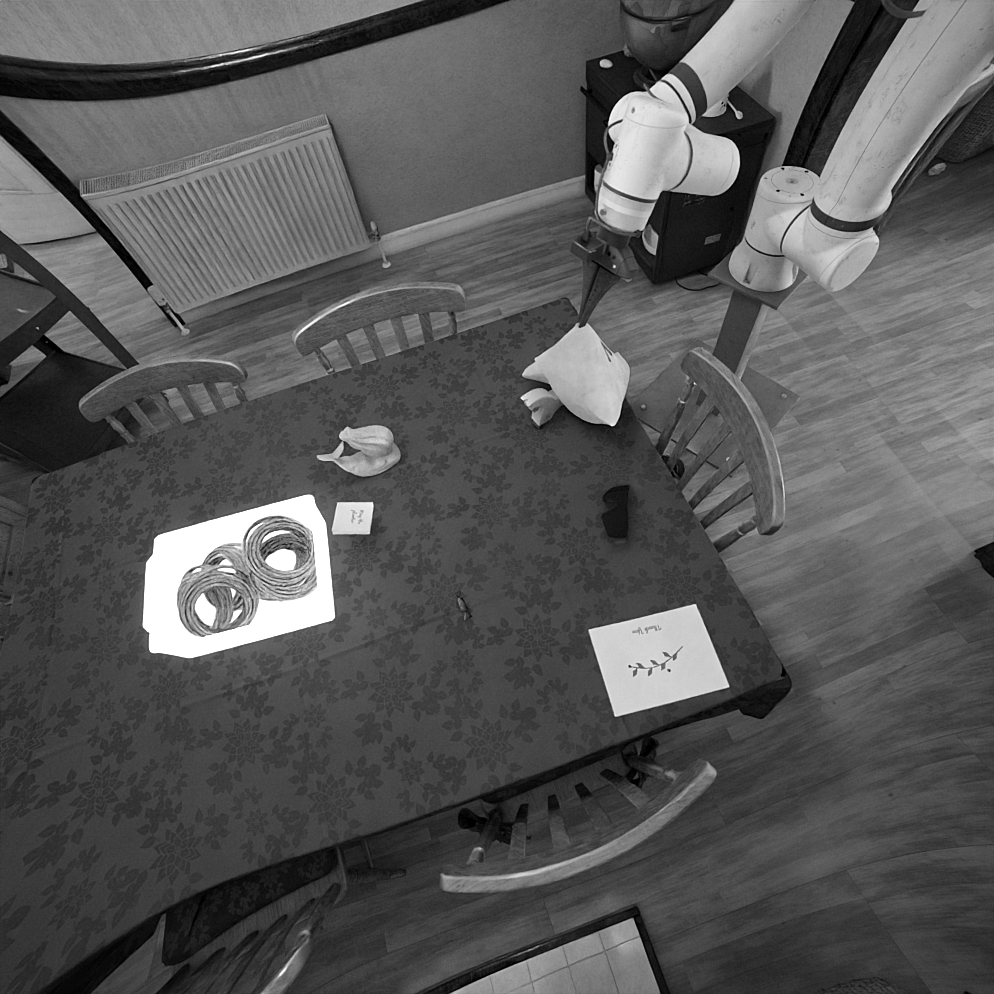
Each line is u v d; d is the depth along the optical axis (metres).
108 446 2.409
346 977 1.407
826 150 1.866
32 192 3.076
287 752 0.997
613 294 2.501
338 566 1.168
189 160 2.092
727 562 1.841
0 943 0.923
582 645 1.031
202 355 1.400
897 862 1.403
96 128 2.009
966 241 2.421
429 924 1.440
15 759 1.045
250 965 1.447
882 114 1.050
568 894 1.441
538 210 2.854
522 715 0.984
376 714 1.013
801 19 1.797
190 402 1.497
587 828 1.517
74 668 1.119
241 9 1.874
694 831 1.480
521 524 1.167
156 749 1.021
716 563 1.079
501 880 0.789
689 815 1.501
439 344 1.448
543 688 1.002
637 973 1.315
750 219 1.444
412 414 1.345
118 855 0.942
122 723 1.052
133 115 1.999
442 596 1.109
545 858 0.825
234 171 2.120
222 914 1.103
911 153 1.091
